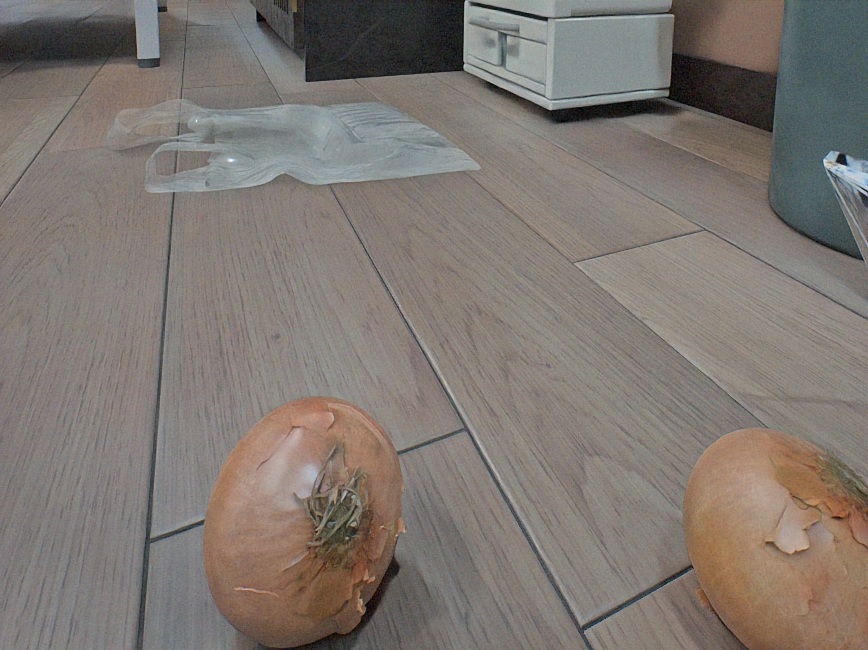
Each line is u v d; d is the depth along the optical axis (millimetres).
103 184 637
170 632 224
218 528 210
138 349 380
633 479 294
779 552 200
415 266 486
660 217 587
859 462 307
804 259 511
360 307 429
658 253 517
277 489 210
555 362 376
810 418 335
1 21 1880
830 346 398
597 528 268
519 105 1002
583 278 474
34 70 1185
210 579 208
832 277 483
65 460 298
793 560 197
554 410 337
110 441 310
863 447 316
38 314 413
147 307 424
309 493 211
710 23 983
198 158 721
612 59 897
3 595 236
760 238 547
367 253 509
